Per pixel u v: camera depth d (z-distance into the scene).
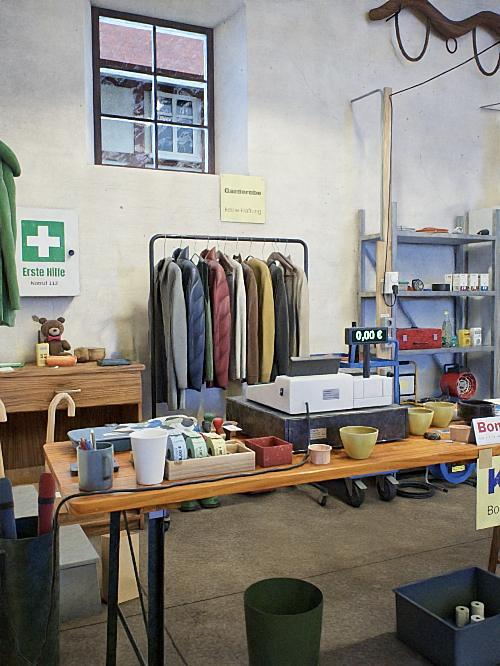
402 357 4.398
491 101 4.647
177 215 3.666
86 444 1.319
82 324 3.468
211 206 3.753
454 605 2.274
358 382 1.759
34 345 3.368
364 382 1.768
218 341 3.198
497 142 4.678
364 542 2.993
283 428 1.633
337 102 4.089
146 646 2.104
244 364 3.262
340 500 3.625
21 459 3.337
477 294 4.144
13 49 3.261
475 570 2.321
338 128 4.098
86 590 2.302
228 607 2.368
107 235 3.503
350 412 1.716
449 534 3.087
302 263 4.032
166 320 3.238
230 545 2.969
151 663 1.404
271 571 2.680
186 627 2.225
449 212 4.515
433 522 3.255
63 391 2.937
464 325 4.622
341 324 4.174
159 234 3.265
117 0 3.747
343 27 4.091
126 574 2.423
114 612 1.847
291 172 3.969
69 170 3.403
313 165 4.032
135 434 1.426
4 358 3.309
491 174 4.666
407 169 4.338
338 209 4.124
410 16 4.319
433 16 4.249
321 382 1.709
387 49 4.242
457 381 4.215
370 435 1.573
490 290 4.368
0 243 1.873
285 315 3.333
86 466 1.330
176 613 2.325
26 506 2.297
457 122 4.511
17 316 3.324
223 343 3.197
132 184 3.550
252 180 3.848
